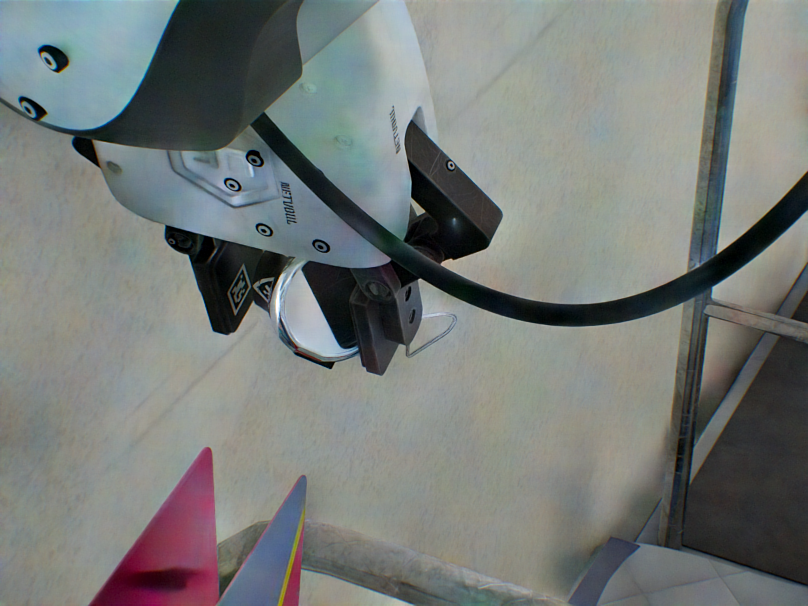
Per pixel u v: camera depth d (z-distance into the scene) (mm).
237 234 619
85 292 962
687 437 1884
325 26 386
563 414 1767
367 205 585
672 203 1917
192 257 677
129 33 355
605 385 1870
